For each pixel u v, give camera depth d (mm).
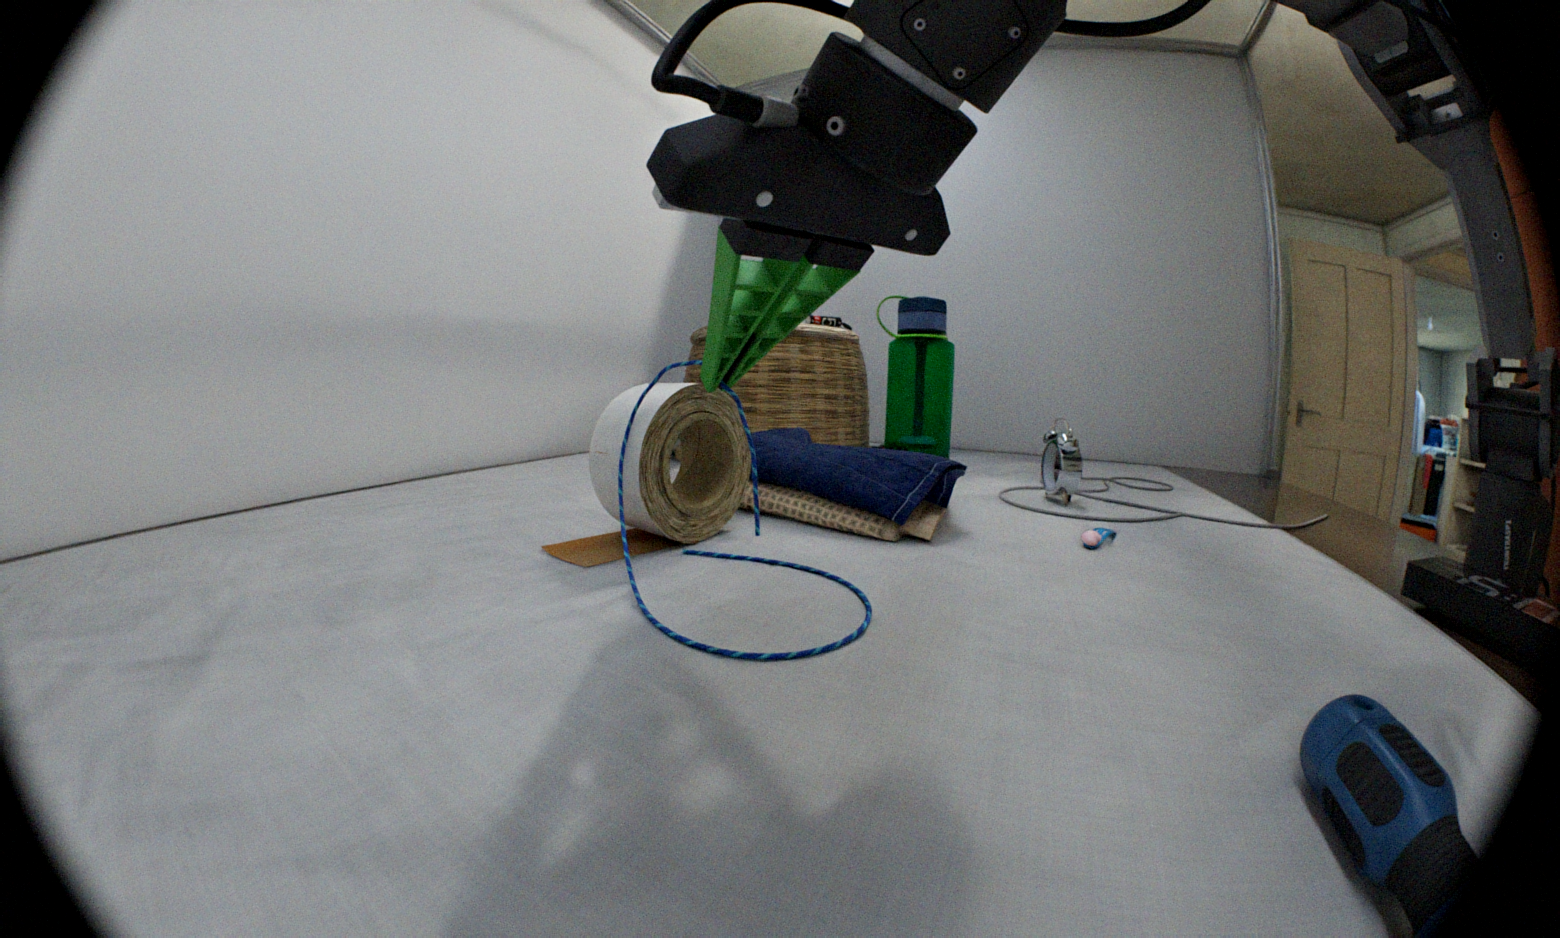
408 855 81
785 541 336
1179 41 564
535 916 74
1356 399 1802
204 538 255
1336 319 1815
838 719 149
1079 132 710
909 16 109
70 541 181
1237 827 79
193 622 149
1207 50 544
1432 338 3066
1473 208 98
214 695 111
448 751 119
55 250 137
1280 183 1723
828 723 147
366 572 241
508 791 109
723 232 182
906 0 106
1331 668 130
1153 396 732
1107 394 769
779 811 111
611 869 90
